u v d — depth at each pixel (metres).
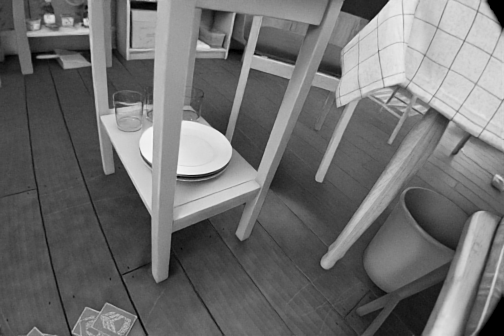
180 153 0.635
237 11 0.314
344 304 0.687
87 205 0.763
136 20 1.619
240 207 0.896
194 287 0.648
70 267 0.606
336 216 0.965
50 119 1.051
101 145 0.803
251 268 0.722
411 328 0.655
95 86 0.677
